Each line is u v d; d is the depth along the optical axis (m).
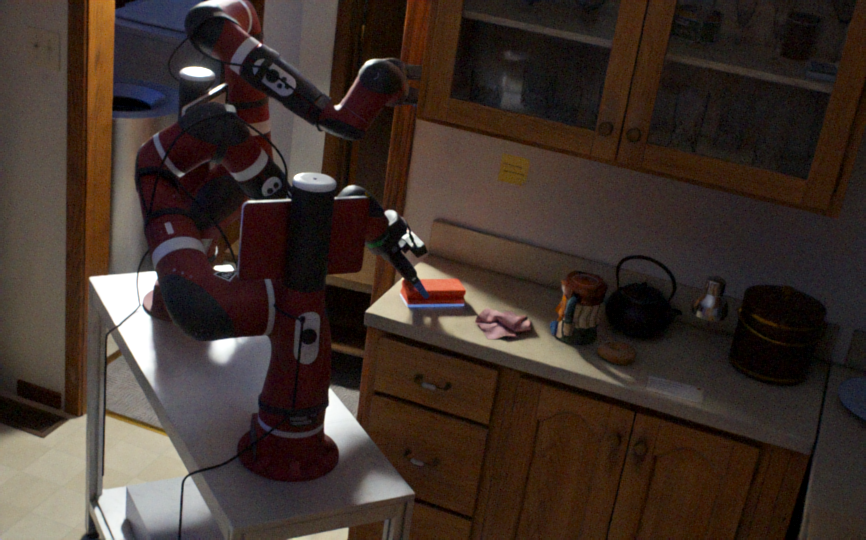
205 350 2.857
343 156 5.202
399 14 5.230
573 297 2.847
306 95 2.727
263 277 2.319
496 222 3.220
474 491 3.018
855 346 2.959
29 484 3.639
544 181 3.130
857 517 2.375
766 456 2.720
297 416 2.384
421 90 2.836
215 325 2.313
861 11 2.408
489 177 3.183
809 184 2.561
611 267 3.124
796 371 2.840
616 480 2.859
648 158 2.671
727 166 2.613
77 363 3.924
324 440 2.513
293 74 2.741
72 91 3.561
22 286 3.917
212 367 2.788
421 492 3.079
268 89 2.745
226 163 2.582
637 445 2.773
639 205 3.058
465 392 2.928
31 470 3.705
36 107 3.648
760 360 2.835
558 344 2.903
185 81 2.784
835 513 2.341
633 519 2.878
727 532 2.798
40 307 3.919
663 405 2.730
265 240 2.283
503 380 2.902
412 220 3.311
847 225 2.885
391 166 3.261
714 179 2.633
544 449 2.906
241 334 2.364
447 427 2.982
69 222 3.735
